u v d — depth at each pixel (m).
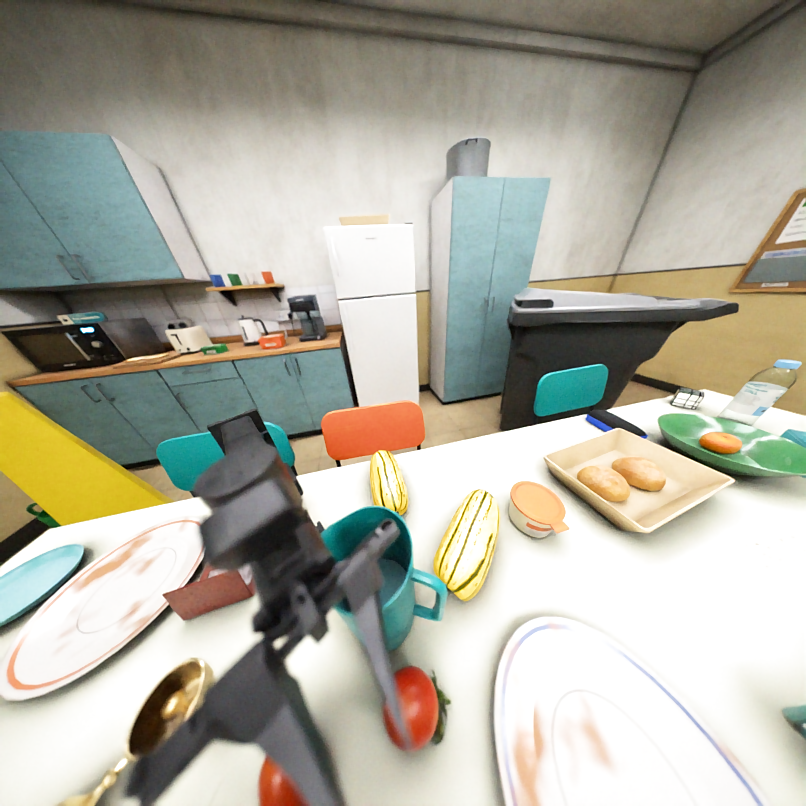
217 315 1.810
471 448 0.642
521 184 1.455
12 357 1.290
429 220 1.819
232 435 0.346
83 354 1.333
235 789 0.216
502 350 2.091
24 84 1.128
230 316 1.834
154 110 1.254
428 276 2.034
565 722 0.231
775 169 1.490
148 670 0.292
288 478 0.197
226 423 0.392
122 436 1.548
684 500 0.420
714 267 1.805
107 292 1.591
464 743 0.228
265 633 0.136
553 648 0.275
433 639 0.298
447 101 1.501
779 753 0.212
